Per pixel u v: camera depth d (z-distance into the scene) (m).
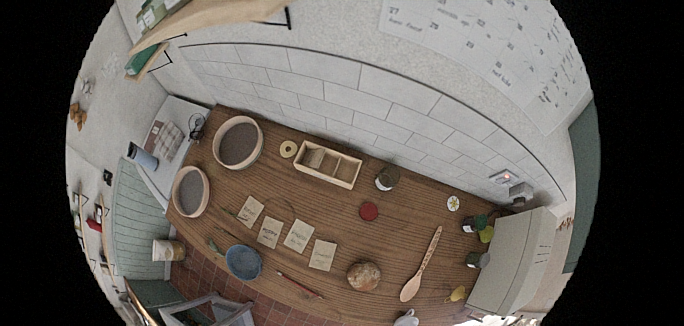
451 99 0.276
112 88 0.304
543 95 0.117
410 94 0.316
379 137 0.505
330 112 0.485
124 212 0.576
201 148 0.650
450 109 0.298
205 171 0.616
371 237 0.542
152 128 0.741
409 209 0.570
